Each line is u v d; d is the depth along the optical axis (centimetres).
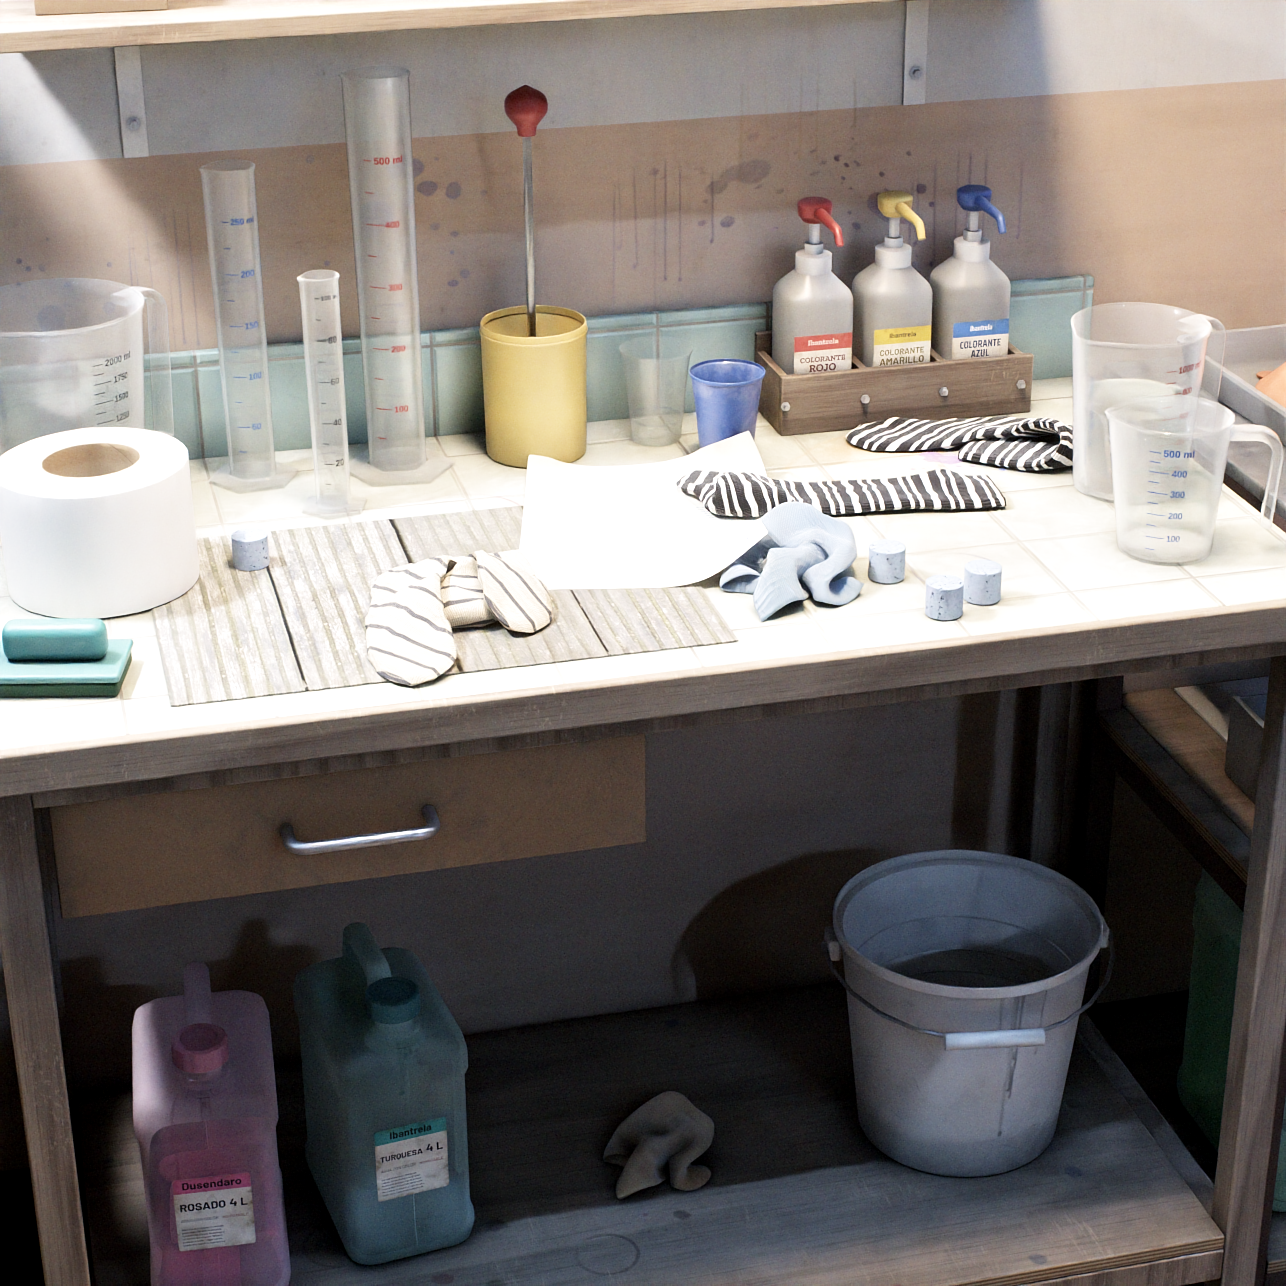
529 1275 232.0
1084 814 275.5
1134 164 249.9
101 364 213.4
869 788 271.9
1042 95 244.5
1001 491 228.3
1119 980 291.0
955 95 242.3
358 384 237.9
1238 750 252.7
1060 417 245.4
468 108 231.1
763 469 230.4
